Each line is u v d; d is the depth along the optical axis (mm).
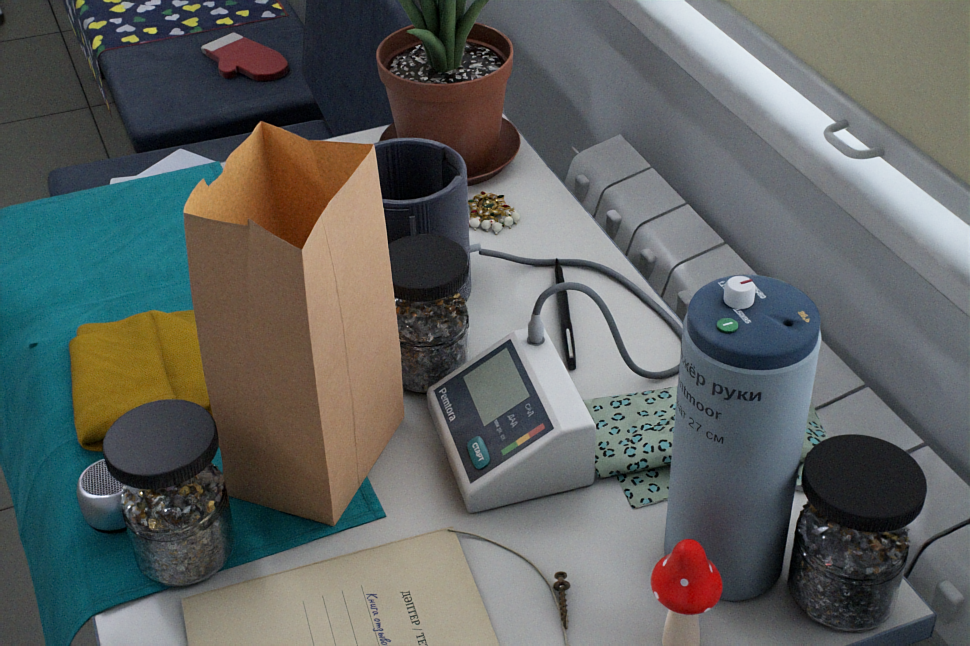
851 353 1256
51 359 1164
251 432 965
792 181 1274
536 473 1001
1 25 3331
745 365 801
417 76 1337
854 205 1100
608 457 1031
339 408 957
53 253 1289
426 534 991
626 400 1081
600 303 1056
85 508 988
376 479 1042
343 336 935
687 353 832
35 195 2729
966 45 977
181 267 1266
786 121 1182
